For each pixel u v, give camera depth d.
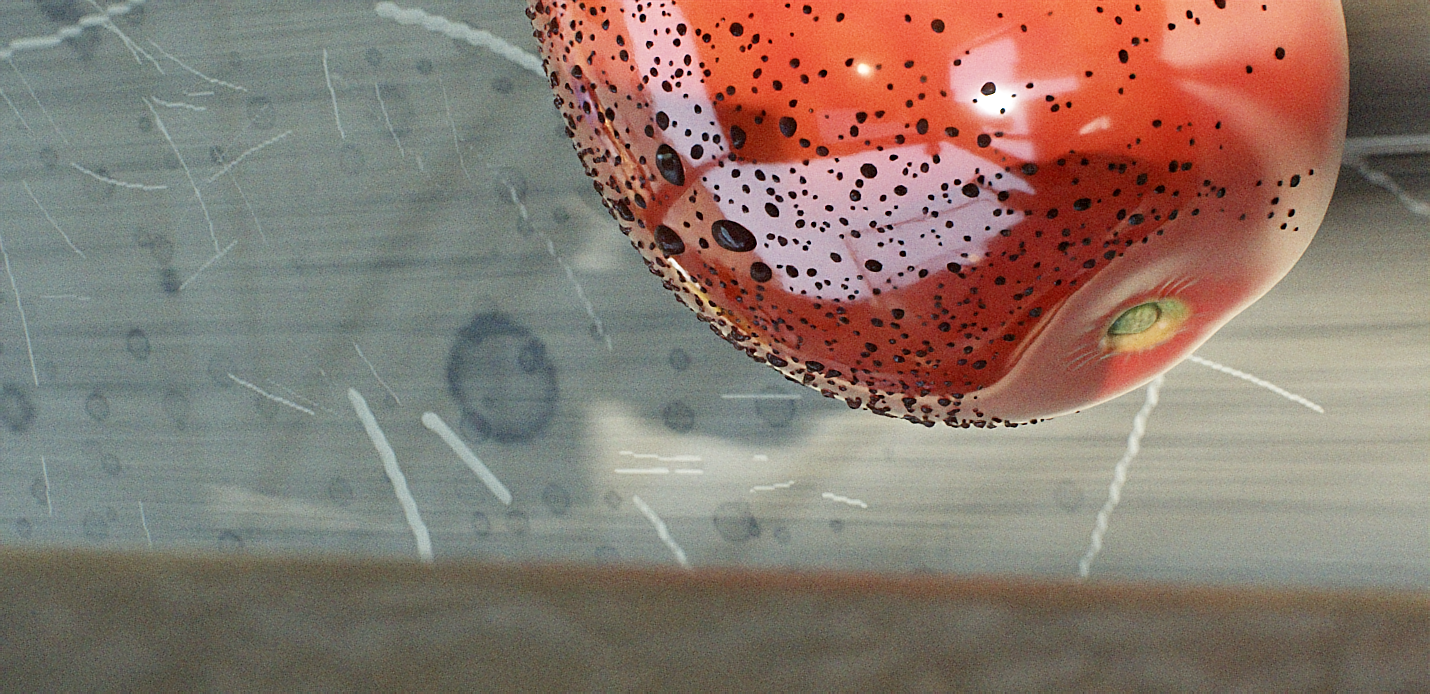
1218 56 0.258
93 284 0.383
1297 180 0.266
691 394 0.338
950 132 0.254
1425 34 0.285
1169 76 0.256
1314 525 0.301
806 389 0.330
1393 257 0.291
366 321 0.361
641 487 0.344
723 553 0.340
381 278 0.358
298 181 0.362
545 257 0.345
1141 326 0.273
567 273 0.344
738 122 0.258
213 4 0.363
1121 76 0.255
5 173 0.387
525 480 0.353
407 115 0.351
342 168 0.358
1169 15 0.257
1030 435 0.316
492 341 0.351
